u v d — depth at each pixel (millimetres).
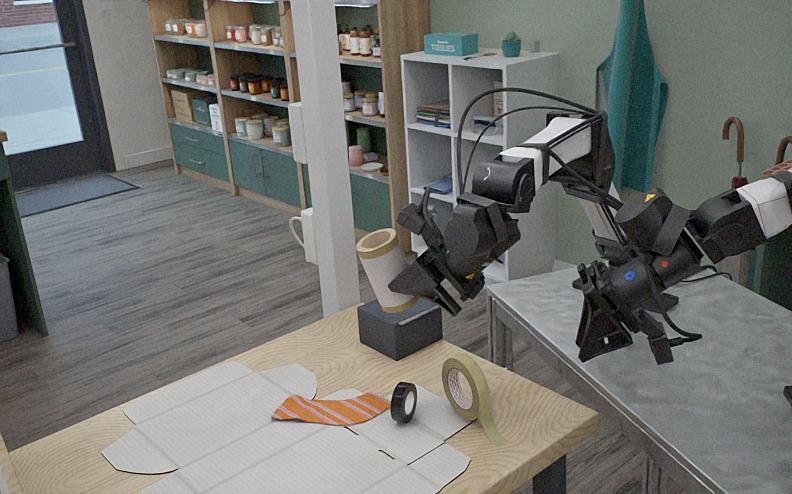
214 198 5397
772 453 1099
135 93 6186
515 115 3366
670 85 3107
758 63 2833
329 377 1403
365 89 4520
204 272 4179
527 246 3629
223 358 3296
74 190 5749
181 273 4187
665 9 3038
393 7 3819
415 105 3833
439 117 3687
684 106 3087
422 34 3978
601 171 1289
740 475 1060
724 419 1177
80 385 3170
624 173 3342
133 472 1185
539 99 3446
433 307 1466
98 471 1197
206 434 1261
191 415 1315
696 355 1350
